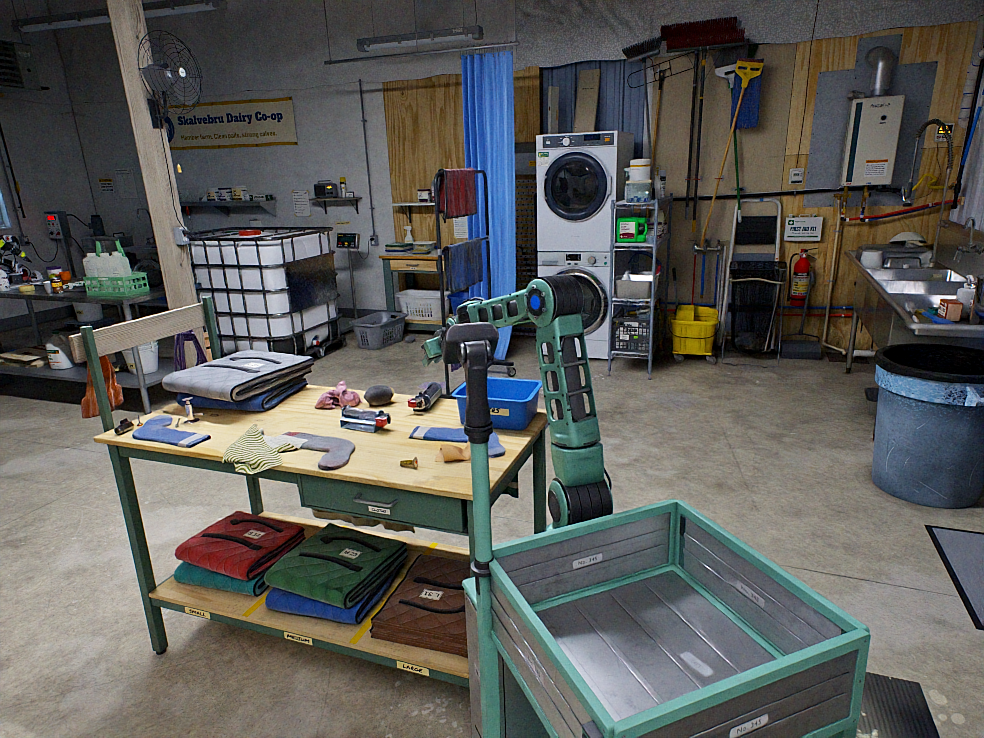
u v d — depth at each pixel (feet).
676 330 18.498
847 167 17.515
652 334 17.082
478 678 4.963
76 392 18.088
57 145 27.000
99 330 7.267
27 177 26.015
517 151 21.062
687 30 18.278
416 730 6.845
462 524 5.870
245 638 8.287
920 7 16.643
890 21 16.968
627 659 3.866
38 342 19.322
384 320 22.733
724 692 2.979
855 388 16.267
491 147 18.016
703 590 4.455
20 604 9.175
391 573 7.613
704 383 17.001
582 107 20.069
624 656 3.890
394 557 7.663
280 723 7.007
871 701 7.037
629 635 4.071
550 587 4.370
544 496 7.705
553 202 18.257
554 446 4.760
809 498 11.156
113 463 7.331
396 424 7.229
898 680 7.314
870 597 8.660
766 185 19.042
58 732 7.054
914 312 12.039
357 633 6.967
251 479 9.300
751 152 18.936
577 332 4.664
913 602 8.551
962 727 6.734
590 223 18.190
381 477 5.995
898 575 9.092
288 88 23.610
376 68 22.189
